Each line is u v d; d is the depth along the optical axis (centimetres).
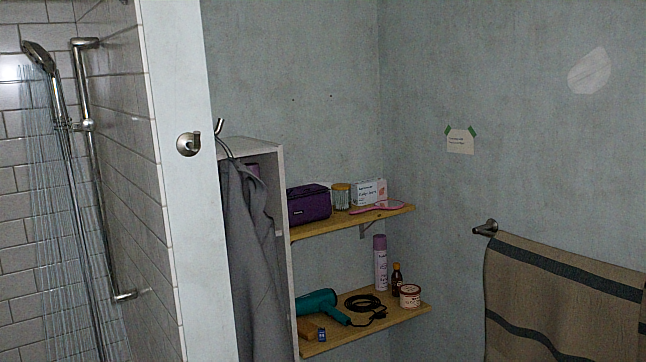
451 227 183.9
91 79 138.8
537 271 141.8
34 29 142.4
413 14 182.4
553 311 139.5
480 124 164.6
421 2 178.1
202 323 97.9
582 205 138.9
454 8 165.8
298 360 166.8
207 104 91.7
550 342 142.2
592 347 132.7
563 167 141.9
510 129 154.9
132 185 112.3
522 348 150.9
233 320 101.2
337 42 192.7
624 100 124.8
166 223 91.3
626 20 121.3
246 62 175.9
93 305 125.2
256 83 178.9
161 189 89.9
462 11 163.2
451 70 171.4
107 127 128.9
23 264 150.2
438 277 194.5
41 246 151.9
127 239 131.4
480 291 176.9
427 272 199.6
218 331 99.9
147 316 124.5
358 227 211.5
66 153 116.7
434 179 187.4
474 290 179.3
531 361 150.2
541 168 148.0
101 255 160.9
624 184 128.2
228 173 105.9
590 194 136.4
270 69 180.7
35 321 154.3
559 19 135.7
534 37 142.9
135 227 118.0
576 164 138.4
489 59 157.3
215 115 173.3
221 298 99.1
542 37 140.8
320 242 203.1
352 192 200.8
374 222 215.4
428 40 178.2
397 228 211.4
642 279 119.5
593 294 129.2
